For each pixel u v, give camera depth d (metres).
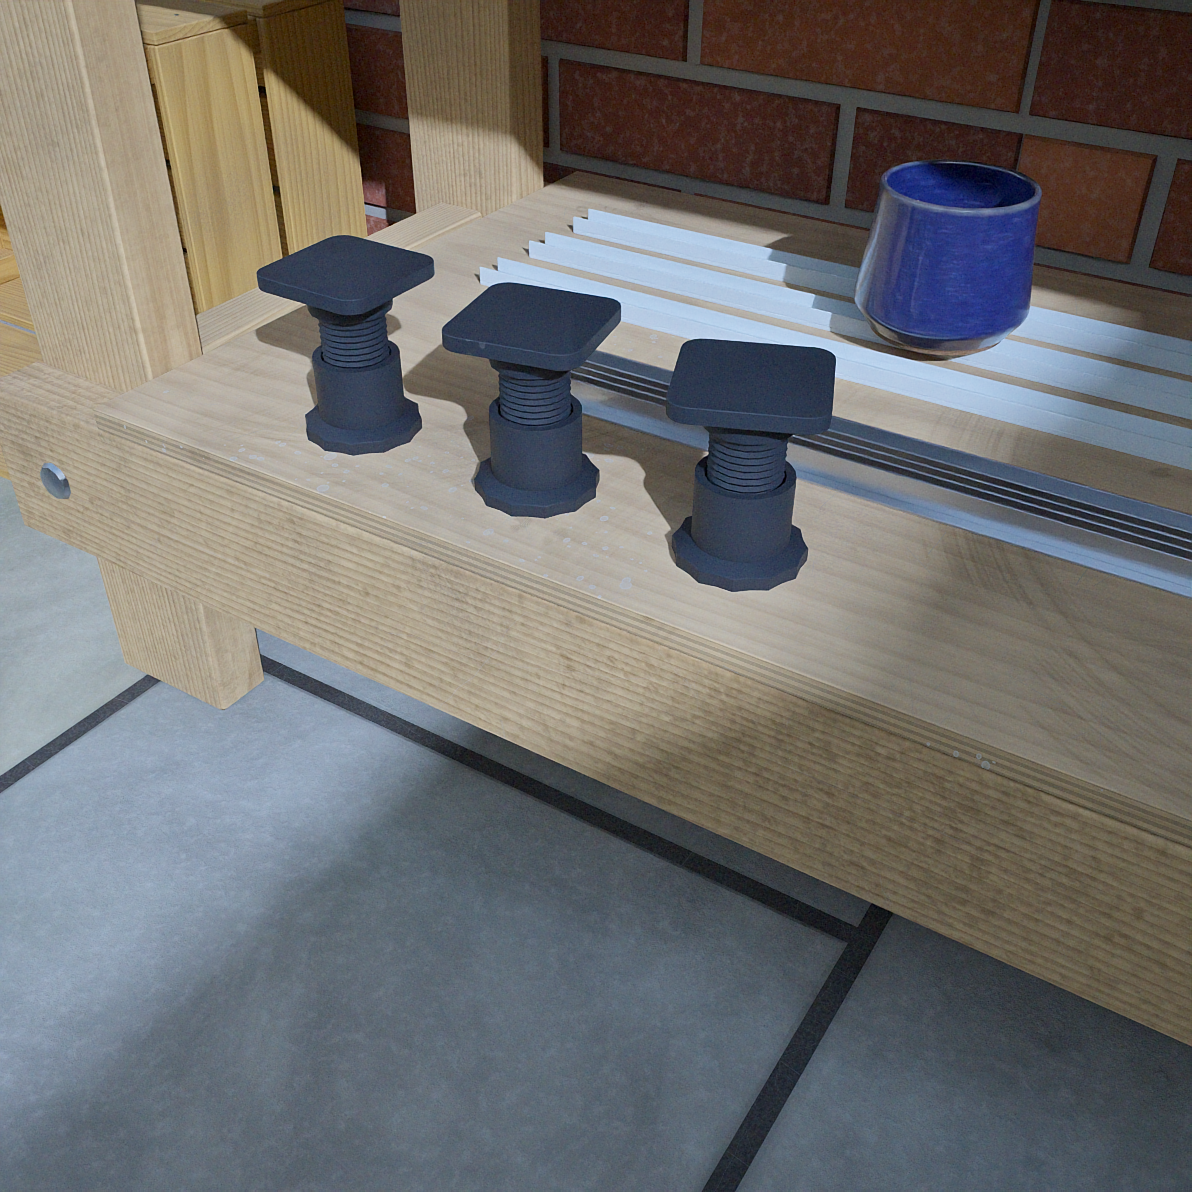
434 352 0.682
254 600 0.636
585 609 0.511
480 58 0.834
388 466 0.585
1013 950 0.477
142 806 0.726
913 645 0.479
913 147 0.807
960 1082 0.587
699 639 0.485
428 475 0.579
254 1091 0.582
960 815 0.459
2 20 0.581
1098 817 0.428
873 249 0.651
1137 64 0.717
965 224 0.612
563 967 0.637
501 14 0.809
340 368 0.580
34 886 0.678
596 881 0.682
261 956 0.642
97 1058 0.595
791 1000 0.622
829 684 0.462
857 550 0.531
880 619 0.492
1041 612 0.496
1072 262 0.793
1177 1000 0.447
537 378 0.521
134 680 0.816
